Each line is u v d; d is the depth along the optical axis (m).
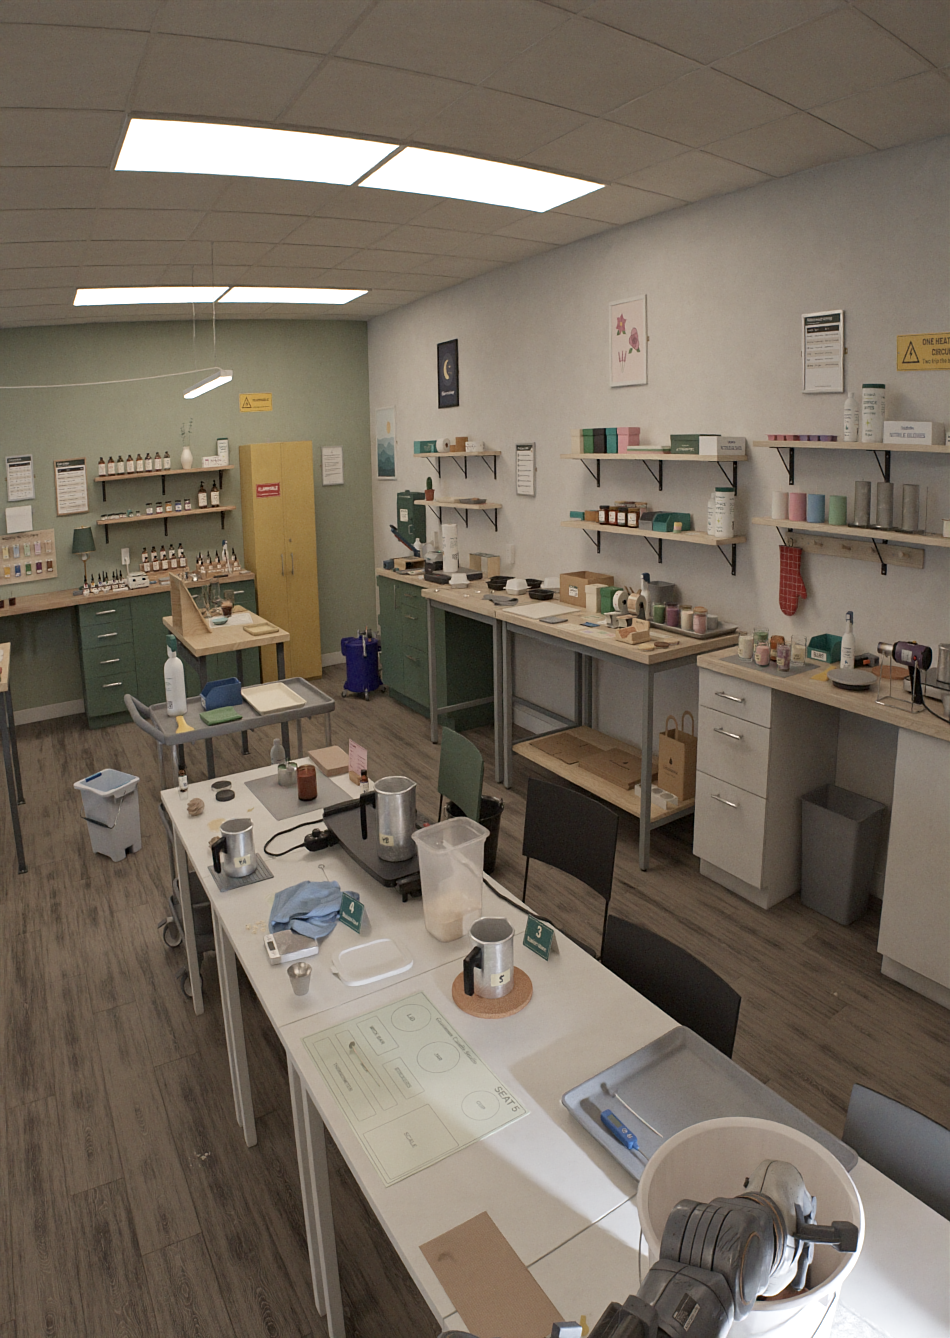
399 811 2.245
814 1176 0.925
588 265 5.044
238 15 2.141
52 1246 2.019
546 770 5.438
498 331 6.023
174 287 5.625
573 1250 1.157
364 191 3.947
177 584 5.072
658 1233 0.954
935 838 2.781
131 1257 2.018
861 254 3.364
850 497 3.598
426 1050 1.616
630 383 4.817
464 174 3.722
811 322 3.649
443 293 6.671
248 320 7.391
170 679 3.265
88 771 5.626
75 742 6.241
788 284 3.746
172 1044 2.901
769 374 3.927
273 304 6.803
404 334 7.362
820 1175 0.915
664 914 3.686
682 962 1.775
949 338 3.046
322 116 2.962
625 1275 1.107
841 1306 1.002
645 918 3.666
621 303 4.801
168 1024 3.012
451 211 4.393
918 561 3.300
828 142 3.169
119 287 5.400
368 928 2.062
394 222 4.558
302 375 7.759
